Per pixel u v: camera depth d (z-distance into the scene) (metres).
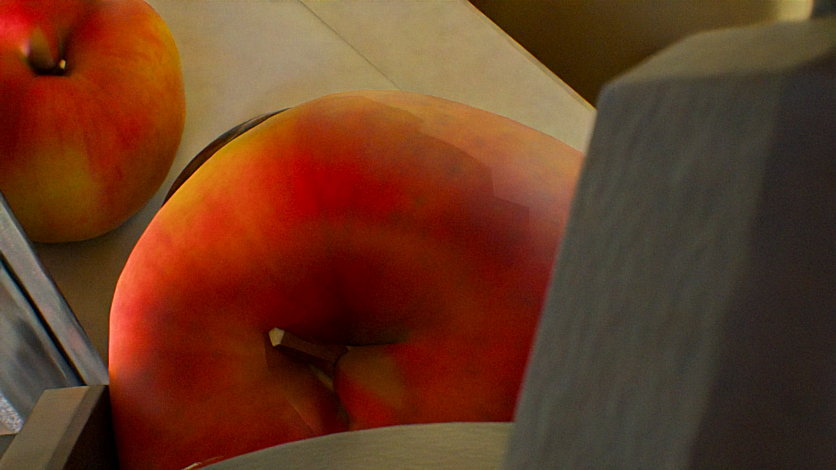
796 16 0.622
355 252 0.201
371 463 0.092
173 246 0.208
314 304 0.202
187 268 0.205
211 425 0.201
